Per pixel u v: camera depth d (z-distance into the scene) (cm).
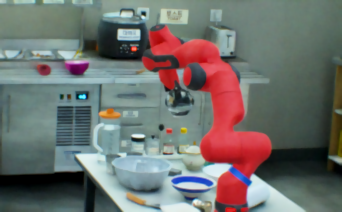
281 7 702.7
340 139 703.8
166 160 393.0
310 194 648.0
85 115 616.5
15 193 609.4
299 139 733.2
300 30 712.3
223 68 338.9
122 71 607.1
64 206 590.0
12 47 639.7
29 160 604.4
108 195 374.0
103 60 614.9
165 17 674.0
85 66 582.8
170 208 355.7
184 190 367.6
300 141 733.9
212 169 397.4
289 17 706.8
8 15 636.8
